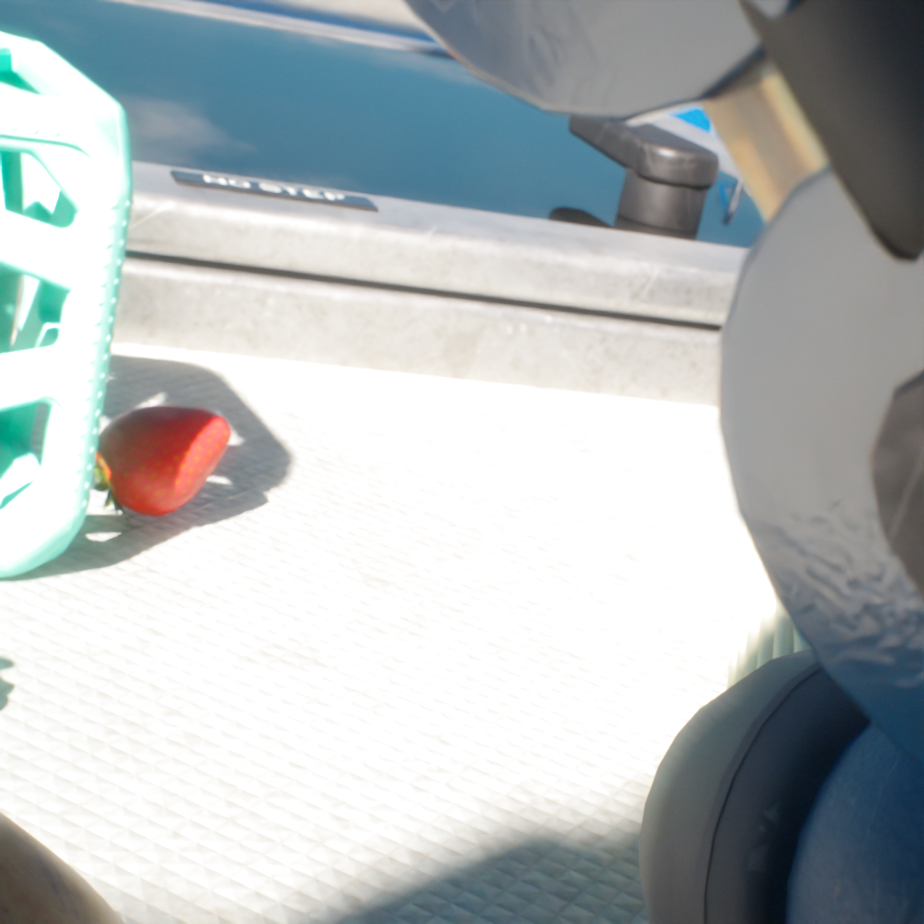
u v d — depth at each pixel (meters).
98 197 0.320
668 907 0.097
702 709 0.103
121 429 0.373
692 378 0.568
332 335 0.528
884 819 0.087
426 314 0.534
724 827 0.093
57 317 0.360
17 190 0.394
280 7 4.184
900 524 0.051
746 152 0.055
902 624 0.054
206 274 0.512
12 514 0.335
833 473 0.053
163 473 0.370
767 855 0.092
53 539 0.339
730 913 0.093
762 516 0.056
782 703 0.096
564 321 0.549
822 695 0.095
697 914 0.094
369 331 0.531
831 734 0.094
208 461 0.376
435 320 0.536
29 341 0.366
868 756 0.090
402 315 0.532
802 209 0.050
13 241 0.317
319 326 0.526
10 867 0.166
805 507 0.055
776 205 0.055
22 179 0.393
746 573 0.315
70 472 0.335
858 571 0.054
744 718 0.097
